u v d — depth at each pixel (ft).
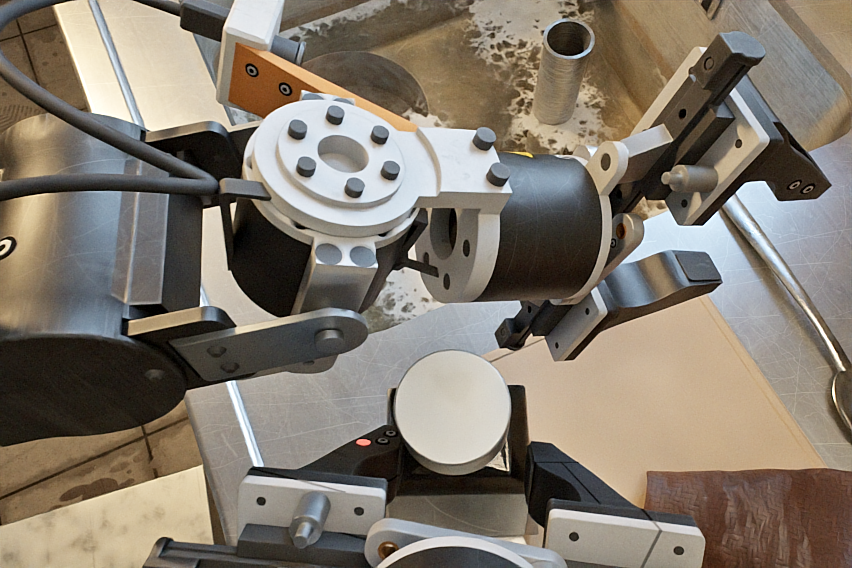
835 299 1.485
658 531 0.692
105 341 0.682
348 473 0.808
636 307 1.103
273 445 1.393
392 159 0.748
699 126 0.801
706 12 2.054
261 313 1.503
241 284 0.803
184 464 4.312
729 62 0.743
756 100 0.807
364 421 1.407
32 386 0.726
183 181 0.666
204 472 2.764
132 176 0.648
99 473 4.308
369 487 0.719
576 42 2.127
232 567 0.696
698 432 1.376
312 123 0.741
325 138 0.738
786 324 1.466
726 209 1.556
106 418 0.802
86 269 0.718
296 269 0.734
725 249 1.536
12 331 0.661
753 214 1.567
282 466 1.377
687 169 0.798
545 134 2.288
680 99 0.826
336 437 1.396
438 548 0.612
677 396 1.404
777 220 1.560
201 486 2.741
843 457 1.362
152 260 0.746
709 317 1.467
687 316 1.469
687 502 1.257
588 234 0.850
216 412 1.399
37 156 0.794
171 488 2.742
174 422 4.414
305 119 0.741
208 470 1.358
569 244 0.843
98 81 1.723
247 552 0.699
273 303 0.787
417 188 0.746
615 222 0.880
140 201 0.787
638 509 0.723
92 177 0.634
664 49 2.322
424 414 0.812
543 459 0.890
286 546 0.695
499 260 0.814
